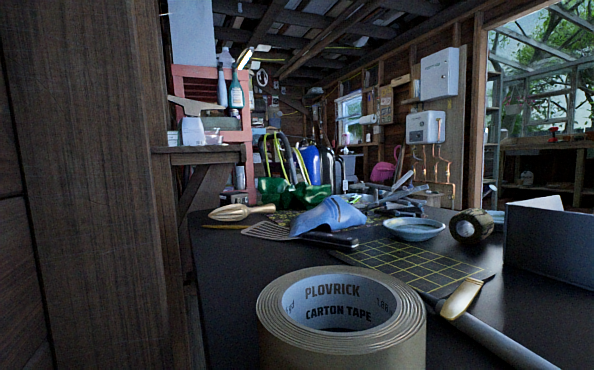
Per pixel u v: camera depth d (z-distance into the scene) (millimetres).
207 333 233
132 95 240
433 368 186
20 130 213
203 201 933
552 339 208
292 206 786
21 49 209
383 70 4045
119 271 250
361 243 437
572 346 200
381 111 4021
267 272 351
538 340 208
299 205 773
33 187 220
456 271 323
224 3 2666
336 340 146
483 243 422
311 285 224
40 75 215
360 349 138
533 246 314
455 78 2881
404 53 3670
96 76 229
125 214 247
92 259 241
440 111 3027
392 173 3984
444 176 3160
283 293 198
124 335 256
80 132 228
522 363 174
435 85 2987
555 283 291
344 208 522
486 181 3017
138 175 248
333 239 414
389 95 3847
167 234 860
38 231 224
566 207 3885
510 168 5199
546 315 238
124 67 236
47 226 226
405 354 144
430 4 2892
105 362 253
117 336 254
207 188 934
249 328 238
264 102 5325
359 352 136
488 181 3030
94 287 243
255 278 335
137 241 253
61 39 218
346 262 364
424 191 3170
